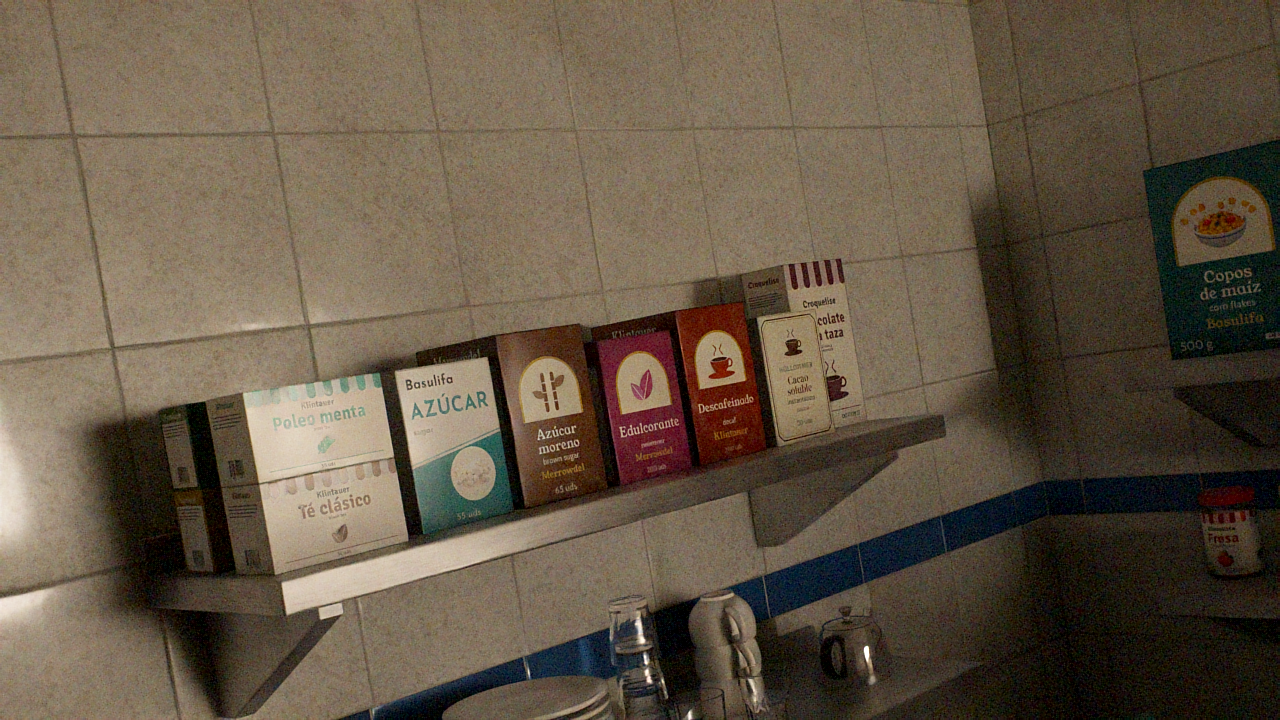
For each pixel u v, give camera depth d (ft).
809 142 6.344
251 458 3.537
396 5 4.888
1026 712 7.116
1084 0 6.816
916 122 6.915
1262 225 5.793
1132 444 6.984
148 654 4.099
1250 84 6.273
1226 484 6.644
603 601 5.289
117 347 4.119
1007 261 7.357
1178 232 6.059
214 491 3.818
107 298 4.109
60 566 3.952
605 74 5.530
